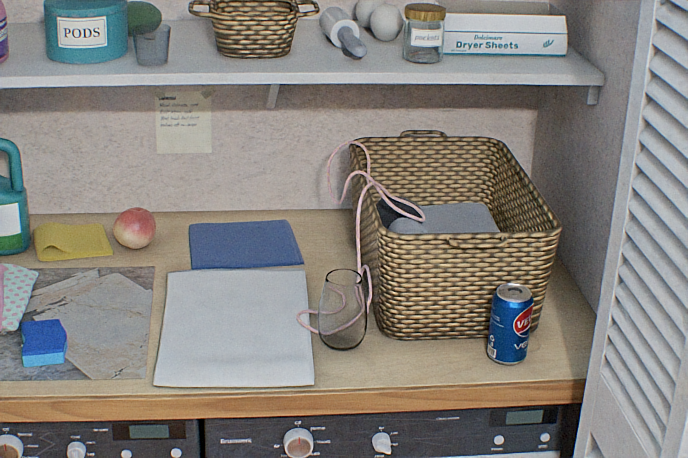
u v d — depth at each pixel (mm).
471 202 2113
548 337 1776
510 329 1656
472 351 1729
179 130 2116
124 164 2134
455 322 1741
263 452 1717
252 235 2085
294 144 2158
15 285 1820
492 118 2182
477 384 1640
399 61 1802
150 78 1697
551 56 1866
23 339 1685
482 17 1827
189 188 2172
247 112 2117
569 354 1728
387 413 1711
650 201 1311
